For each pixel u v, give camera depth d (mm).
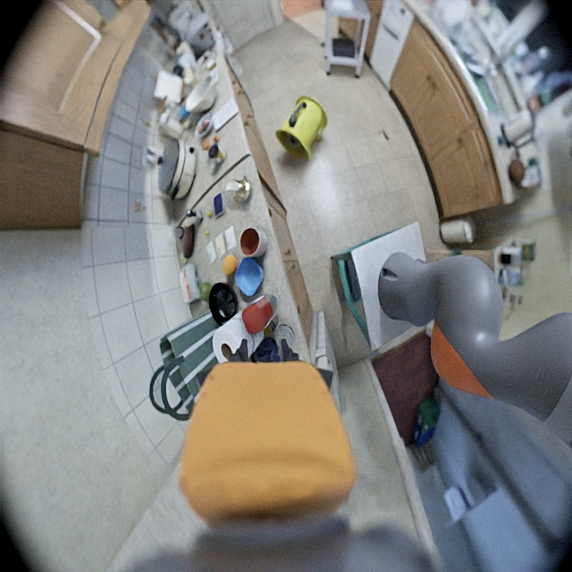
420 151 830
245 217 507
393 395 1438
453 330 146
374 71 682
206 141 399
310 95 998
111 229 216
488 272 85
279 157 1241
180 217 571
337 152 1122
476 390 79
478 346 89
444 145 479
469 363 101
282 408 68
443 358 167
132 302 314
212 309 535
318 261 1366
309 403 74
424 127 586
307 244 1358
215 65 335
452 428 734
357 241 1259
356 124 995
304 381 96
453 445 633
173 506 122
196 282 569
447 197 701
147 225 409
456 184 533
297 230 1353
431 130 529
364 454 597
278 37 724
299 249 1381
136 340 305
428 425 1164
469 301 115
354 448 671
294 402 74
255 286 538
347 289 1146
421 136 682
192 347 428
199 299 577
